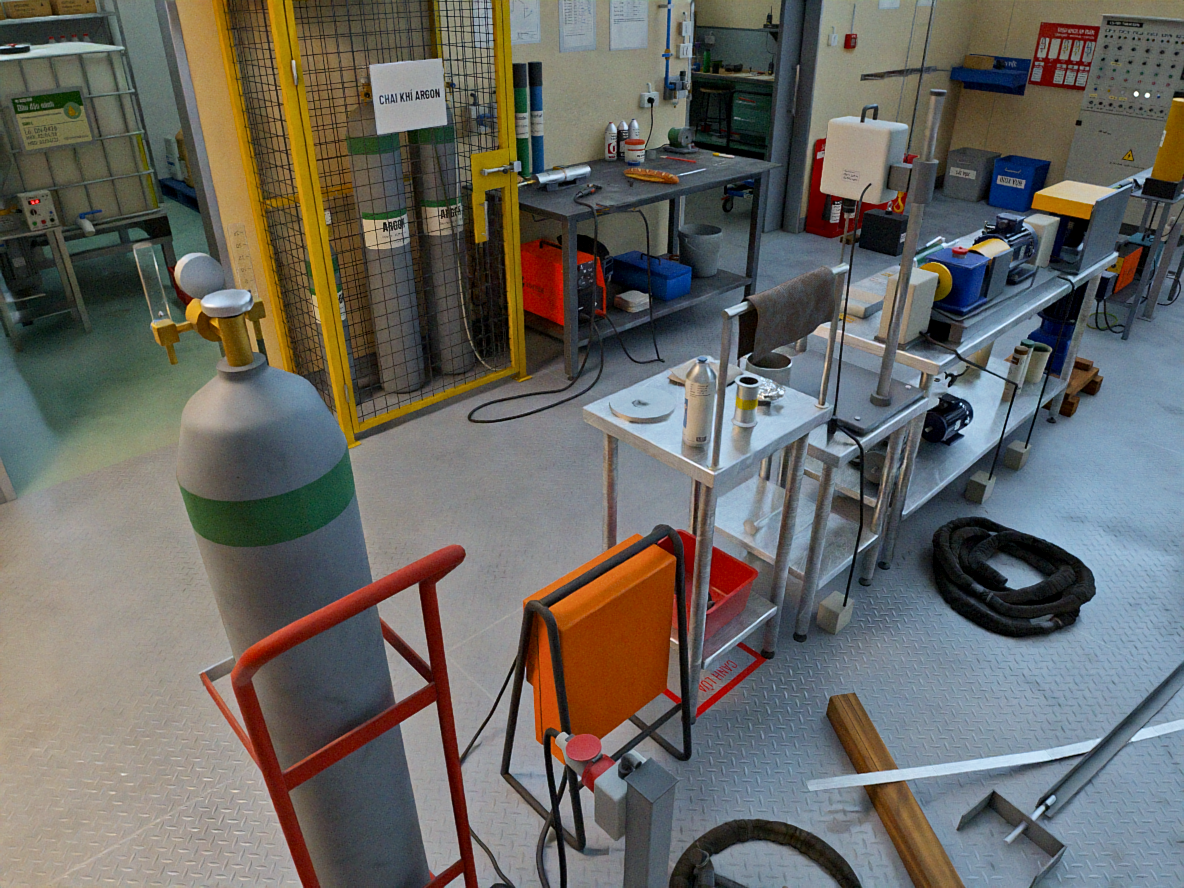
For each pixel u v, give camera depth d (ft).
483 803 6.537
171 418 12.224
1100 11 20.426
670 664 7.863
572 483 10.633
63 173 15.103
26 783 6.620
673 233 16.703
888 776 6.410
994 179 22.827
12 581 8.904
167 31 9.658
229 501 3.201
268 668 3.681
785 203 20.443
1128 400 12.621
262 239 11.171
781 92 18.808
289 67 8.964
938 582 8.795
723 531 8.561
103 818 6.356
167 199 24.392
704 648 7.053
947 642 8.073
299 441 3.272
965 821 6.264
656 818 4.385
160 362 14.001
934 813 6.405
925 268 8.126
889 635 8.173
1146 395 12.773
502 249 14.372
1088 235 9.636
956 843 6.170
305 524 3.366
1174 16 19.274
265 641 2.871
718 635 7.190
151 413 12.368
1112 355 14.122
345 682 3.858
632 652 5.952
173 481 10.701
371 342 13.095
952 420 9.925
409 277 12.060
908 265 6.752
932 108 6.124
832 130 6.691
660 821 4.438
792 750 6.971
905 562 9.181
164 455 11.281
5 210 13.857
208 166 10.482
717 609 6.968
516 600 8.674
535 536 9.649
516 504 10.224
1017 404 10.962
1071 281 9.604
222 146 10.518
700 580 6.366
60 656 7.913
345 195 11.974
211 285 3.324
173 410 12.448
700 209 22.635
